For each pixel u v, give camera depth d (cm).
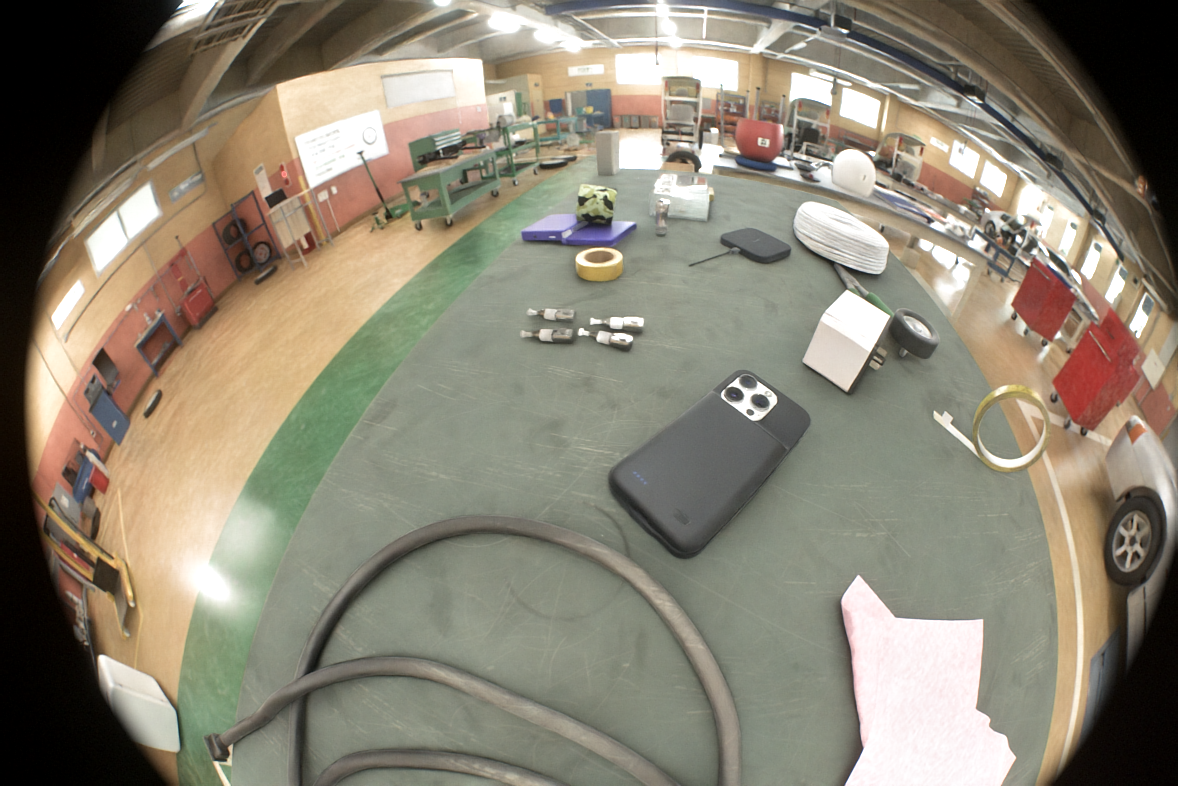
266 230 329.5
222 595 63.9
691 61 821.4
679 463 19.8
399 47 435.0
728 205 57.9
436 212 273.4
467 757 9.5
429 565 17.3
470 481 21.2
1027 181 424.7
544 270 39.6
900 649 11.4
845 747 8.5
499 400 25.8
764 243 42.1
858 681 10.6
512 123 360.0
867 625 12.4
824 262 41.9
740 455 19.9
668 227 48.3
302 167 259.2
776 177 120.5
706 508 17.8
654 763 10.1
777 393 23.9
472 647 14.3
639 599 16.2
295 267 313.4
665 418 24.1
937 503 17.4
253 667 9.6
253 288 309.5
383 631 14.2
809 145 479.6
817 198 70.8
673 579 16.8
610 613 15.8
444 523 18.1
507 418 24.6
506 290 36.9
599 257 39.2
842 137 866.1
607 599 16.3
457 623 15.1
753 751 9.8
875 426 22.6
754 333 30.3
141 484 85.3
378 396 26.7
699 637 13.9
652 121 1031.1
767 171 124.4
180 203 170.6
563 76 951.9
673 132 463.2
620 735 11.3
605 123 1066.6
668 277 37.3
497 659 13.9
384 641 13.8
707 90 905.3
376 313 188.9
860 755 7.8
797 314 32.5
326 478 21.0
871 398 24.5
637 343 29.6
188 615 48.2
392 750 8.9
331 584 15.6
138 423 136.3
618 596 16.4
